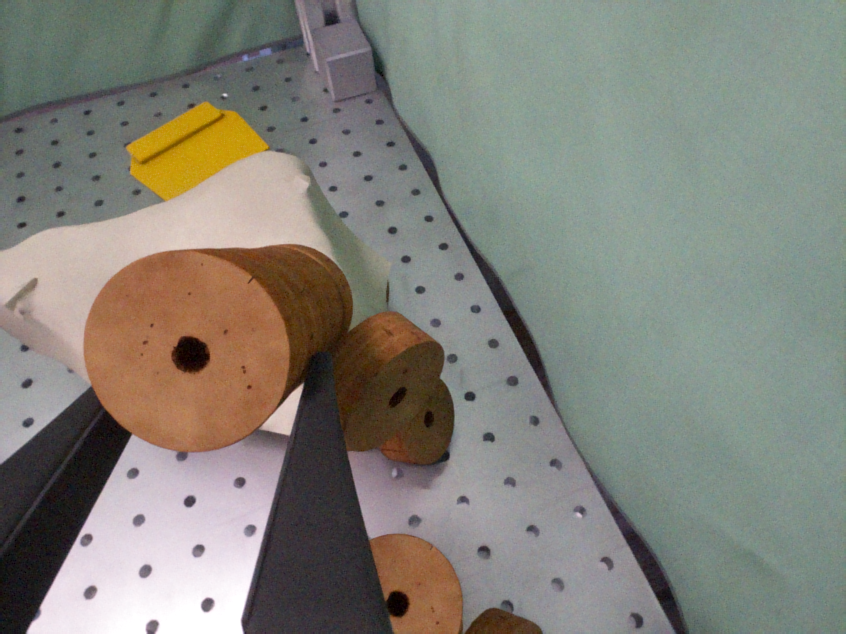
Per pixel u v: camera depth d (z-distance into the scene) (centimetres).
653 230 17.4
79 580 28.1
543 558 27.8
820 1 10.4
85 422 12.8
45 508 11.1
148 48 44.9
